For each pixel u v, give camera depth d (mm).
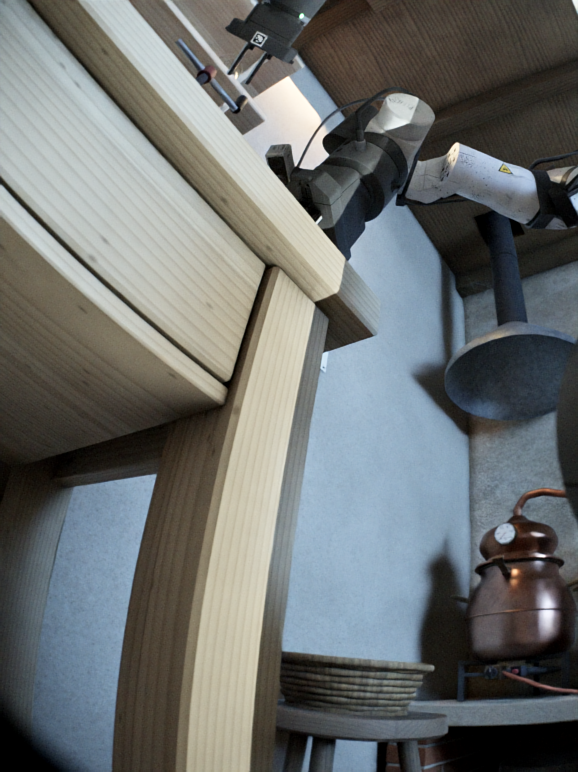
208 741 182
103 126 259
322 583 1046
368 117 607
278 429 333
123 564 639
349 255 535
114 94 269
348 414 1369
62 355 280
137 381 296
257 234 368
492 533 1384
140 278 268
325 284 407
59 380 305
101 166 254
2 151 186
